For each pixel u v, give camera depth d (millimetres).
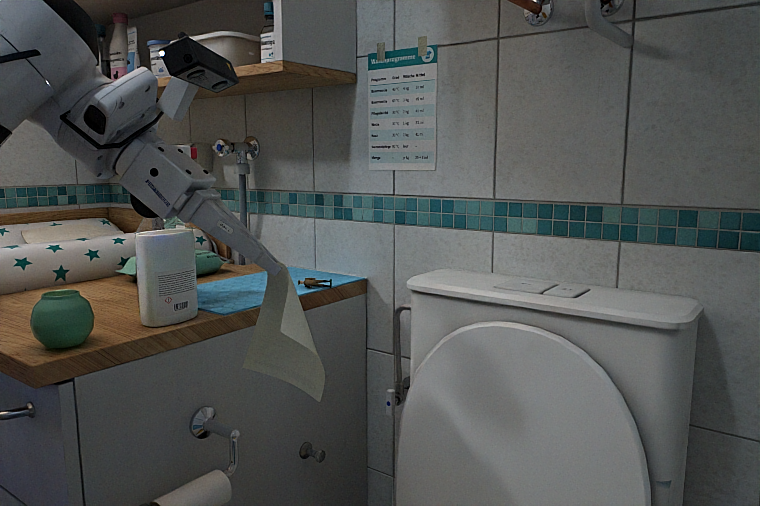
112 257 1171
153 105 587
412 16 1015
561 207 901
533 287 850
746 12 731
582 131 868
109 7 1372
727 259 777
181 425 834
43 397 720
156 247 800
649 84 807
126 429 766
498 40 930
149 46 1245
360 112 1107
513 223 951
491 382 828
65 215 1560
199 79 576
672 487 744
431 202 1039
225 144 1218
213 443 883
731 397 795
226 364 889
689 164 790
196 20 1335
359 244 1150
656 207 822
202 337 849
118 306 936
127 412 765
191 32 1351
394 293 1116
